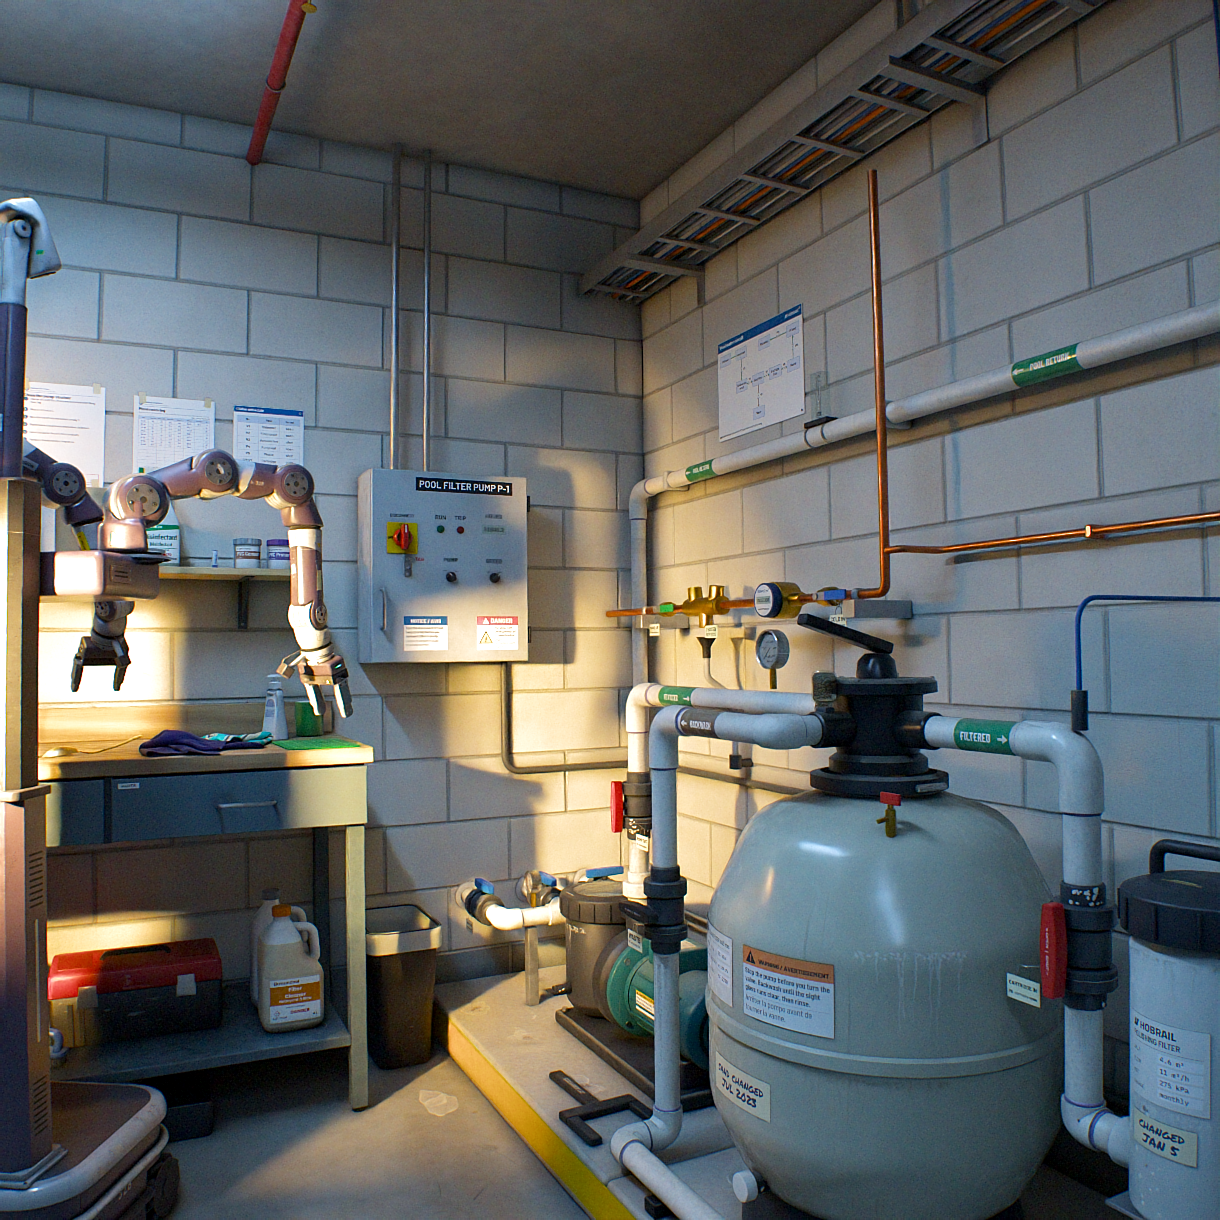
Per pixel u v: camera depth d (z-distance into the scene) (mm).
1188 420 1693
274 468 2065
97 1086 2000
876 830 1558
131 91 2726
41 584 1761
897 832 1548
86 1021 2342
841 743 1694
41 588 1761
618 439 3442
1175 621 1714
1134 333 1695
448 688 3144
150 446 2785
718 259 3054
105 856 2690
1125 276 1807
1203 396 1668
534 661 3270
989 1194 1471
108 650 2184
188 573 2615
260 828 2347
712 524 3076
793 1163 1509
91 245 2737
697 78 2736
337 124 2949
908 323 2315
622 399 3455
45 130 2693
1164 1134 1156
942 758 2210
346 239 3061
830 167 2520
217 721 2813
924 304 2268
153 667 2766
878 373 2189
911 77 2025
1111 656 1829
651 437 3429
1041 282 1973
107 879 2689
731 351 2982
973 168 2132
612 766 3350
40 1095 1665
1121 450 1812
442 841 3109
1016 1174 1480
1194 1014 1138
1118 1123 1291
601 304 3436
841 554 2529
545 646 3290
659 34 2529
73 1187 1638
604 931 2608
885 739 1678
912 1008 1442
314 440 2990
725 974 1636
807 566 2653
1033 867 1615
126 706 2731
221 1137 2295
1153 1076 1173
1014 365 1936
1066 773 1365
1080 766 1354
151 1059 2272
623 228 3487
